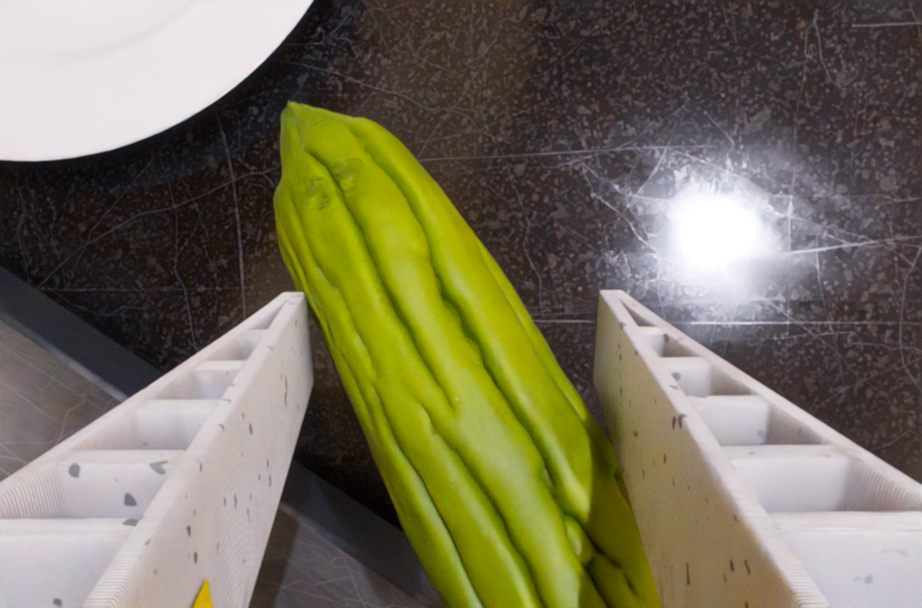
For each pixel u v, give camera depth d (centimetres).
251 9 32.3
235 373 10.2
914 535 6.7
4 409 19.1
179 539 7.2
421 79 33.6
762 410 9.1
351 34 34.1
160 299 33.8
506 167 32.8
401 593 23.3
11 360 22.7
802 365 30.8
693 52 32.5
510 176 32.8
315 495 27.8
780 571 6.1
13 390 20.6
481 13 33.6
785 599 6.0
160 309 33.7
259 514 10.1
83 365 26.4
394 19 34.0
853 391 30.5
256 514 9.9
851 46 31.9
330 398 32.6
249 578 9.6
